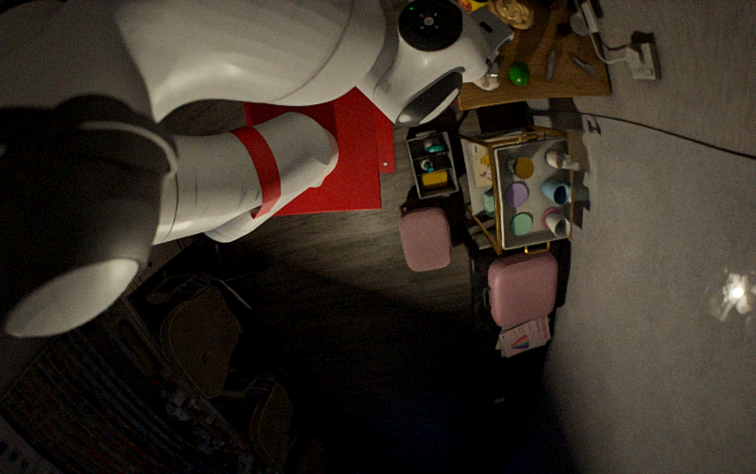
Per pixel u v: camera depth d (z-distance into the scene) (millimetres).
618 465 395
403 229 1325
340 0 87
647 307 415
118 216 75
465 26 182
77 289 71
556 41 374
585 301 815
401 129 1256
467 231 1328
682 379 215
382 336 1999
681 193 226
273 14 74
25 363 1416
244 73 97
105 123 58
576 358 893
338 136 637
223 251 1922
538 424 1312
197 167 224
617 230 550
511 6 344
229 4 62
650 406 328
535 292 991
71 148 52
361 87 320
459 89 273
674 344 274
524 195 799
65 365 1783
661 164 276
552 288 952
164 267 2098
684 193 215
